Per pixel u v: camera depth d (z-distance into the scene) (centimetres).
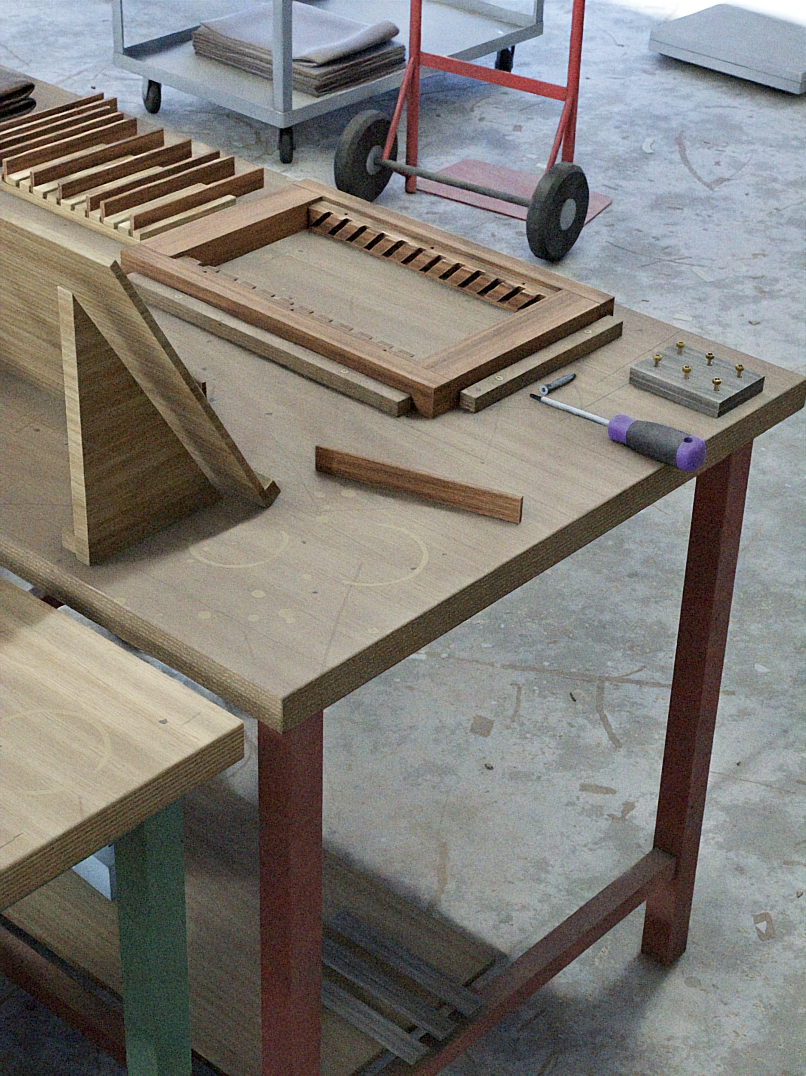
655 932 247.2
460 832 268.3
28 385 204.0
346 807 271.9
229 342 213.3
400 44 475.8
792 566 324.7
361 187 435.8
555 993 244.1
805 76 497.6
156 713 159.6
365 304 221.8
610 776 278.9
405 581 176.2
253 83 466.8
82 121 256.2
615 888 234.7
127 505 177.5
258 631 169.3
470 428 199.3
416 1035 237.8
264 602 172.9
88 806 150.0
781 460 353.1
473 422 200.3
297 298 222.6
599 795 275.4
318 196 237.7
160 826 161.0
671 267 418.6
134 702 160.7
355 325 217.5
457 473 191.9
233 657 166.1
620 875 236.6
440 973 219.9
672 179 458.0
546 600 314.7
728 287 411.3
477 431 198.8
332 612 172.0
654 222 437.7
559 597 315.5
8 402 201.1
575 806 273.4
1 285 181.9
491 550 180.8
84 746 155.9
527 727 287.6
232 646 167.4
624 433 195.9
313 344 208.2
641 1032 239.2
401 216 233.5
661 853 240.0
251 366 209.0
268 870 179.9
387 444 196.2
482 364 203.5
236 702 166.1
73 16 540.7
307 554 179.4
